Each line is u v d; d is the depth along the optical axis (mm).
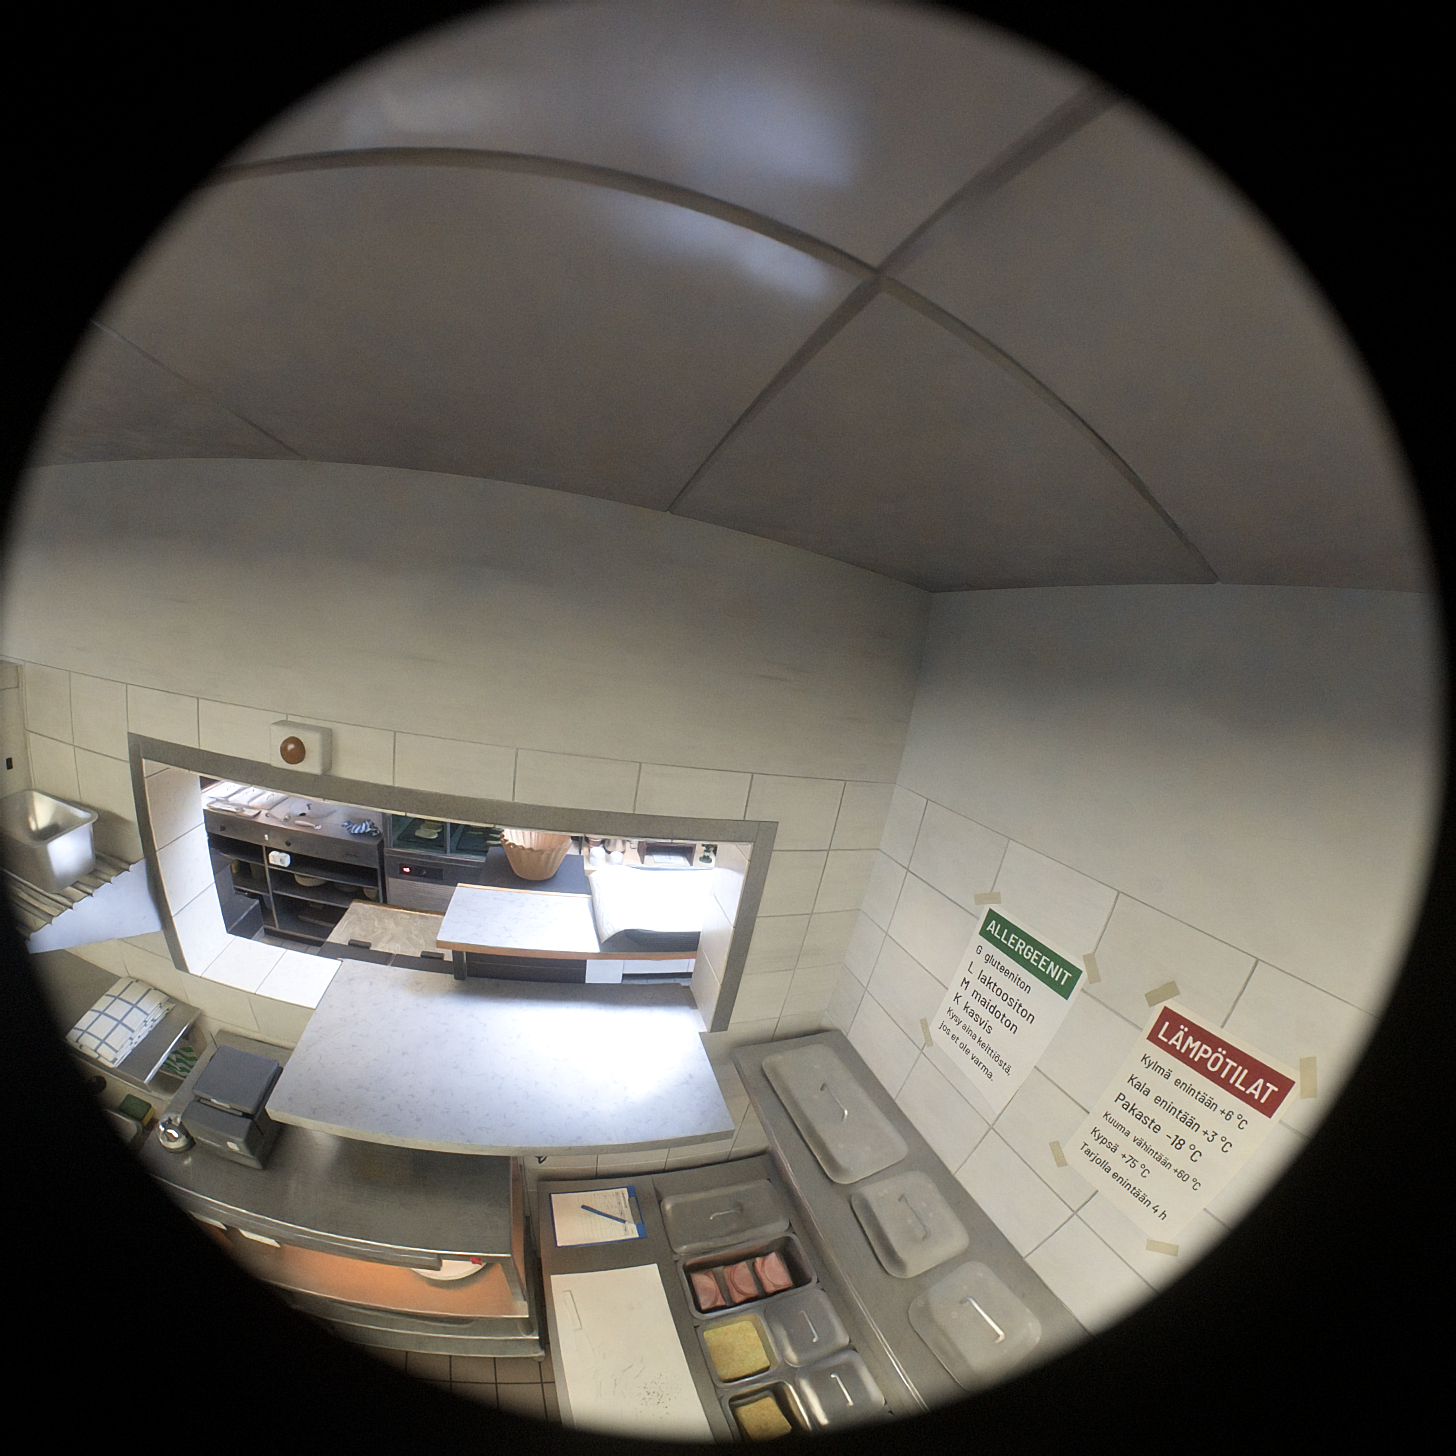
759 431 371
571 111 85
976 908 648
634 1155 887
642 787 739
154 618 425
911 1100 644
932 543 569
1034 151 71
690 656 729
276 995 572
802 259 165
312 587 529
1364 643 179
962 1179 474
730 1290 577
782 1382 320
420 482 558
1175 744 393
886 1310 271
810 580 771
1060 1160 351
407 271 170
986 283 147
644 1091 674
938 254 140
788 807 829
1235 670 325
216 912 615
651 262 180
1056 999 466
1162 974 342
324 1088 449
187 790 558
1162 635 419
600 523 653
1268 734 282
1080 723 530
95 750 392
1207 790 345
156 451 347
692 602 716
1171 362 135
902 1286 305
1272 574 262
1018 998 524
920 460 355
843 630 806
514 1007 809
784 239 155
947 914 703
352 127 66
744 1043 908
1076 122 51
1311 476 132
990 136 72
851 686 829
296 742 512
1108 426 212
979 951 617
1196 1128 219
